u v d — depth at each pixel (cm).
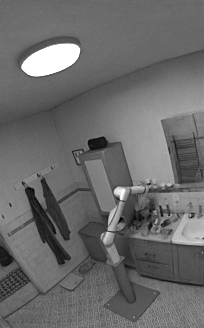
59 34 53.5
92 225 280.7
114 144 202.4
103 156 188.8
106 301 188.3
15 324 161.4
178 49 109.1
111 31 62.7
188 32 73.5
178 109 155.0
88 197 284.7
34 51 55.4
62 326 157.6
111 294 198.3
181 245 152.0
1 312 184.1
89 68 114.1
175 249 158.2
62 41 56.2
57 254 236.2
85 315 171.7
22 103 147.4
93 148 209.9
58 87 141.1
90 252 279.5
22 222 221.4
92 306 184.9
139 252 192.9
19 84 93.9
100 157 191.9
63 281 242.4
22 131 234.2
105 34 64.6
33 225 232.3
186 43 94.9
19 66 63.2
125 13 48.3
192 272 153.8
